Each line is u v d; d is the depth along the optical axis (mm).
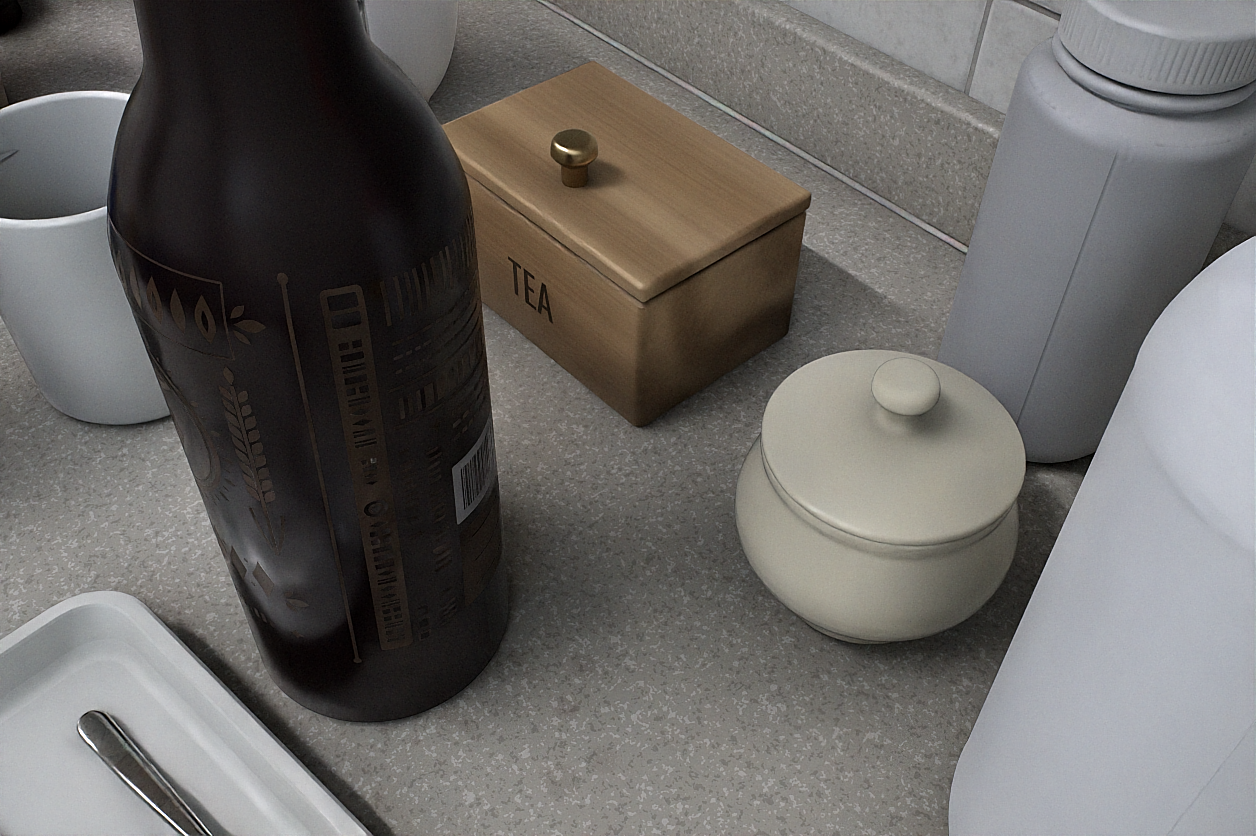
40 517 415
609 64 635
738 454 442
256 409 263
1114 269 368
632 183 440
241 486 286
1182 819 233
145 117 238
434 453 292
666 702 370
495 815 343
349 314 249
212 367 256
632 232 420
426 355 271
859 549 337
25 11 659
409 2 536
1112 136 342
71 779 346
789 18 550
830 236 536
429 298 262
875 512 333
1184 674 212
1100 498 226
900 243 533
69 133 435
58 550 406
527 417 453
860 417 351
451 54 585
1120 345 391
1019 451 353
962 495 337
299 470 277
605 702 369
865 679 377
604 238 417
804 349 483
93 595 369
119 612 367
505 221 449
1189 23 324
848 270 519
